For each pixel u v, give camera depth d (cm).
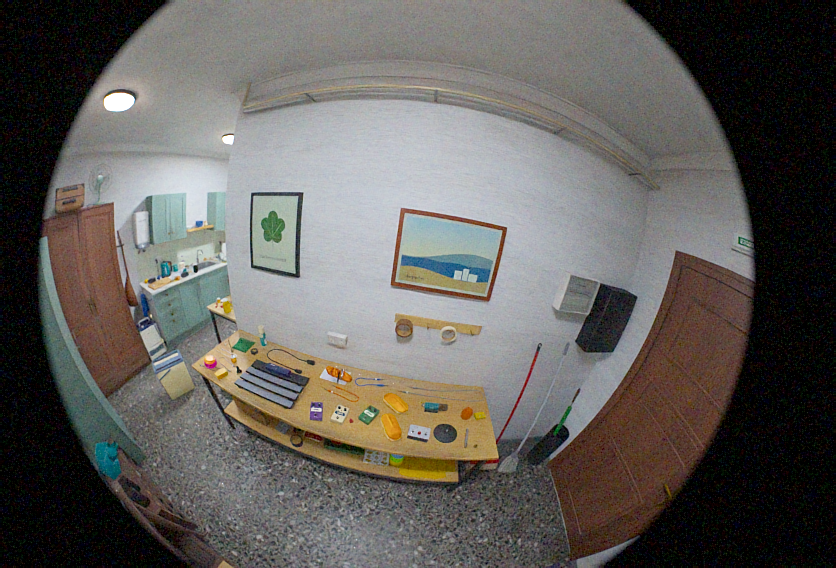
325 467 120.3
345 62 77.1
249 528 45.8
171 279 180.5
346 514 83.0
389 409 108.6
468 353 126.5
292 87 90.3
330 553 48.1
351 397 113.3
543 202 94.5
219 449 97.9
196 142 167.0
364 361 138.7
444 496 103.8
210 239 285.7
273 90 90.4
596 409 96.4
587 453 80.3
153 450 53.3
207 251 283.2
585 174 83.8
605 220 88.7
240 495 68.9
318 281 125.5
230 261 132.4
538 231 99.5
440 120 90.2
